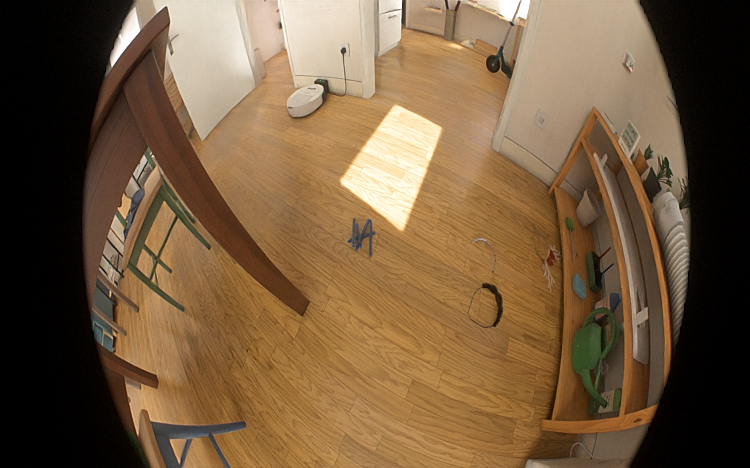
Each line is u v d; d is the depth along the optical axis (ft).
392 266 2.275
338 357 1.788
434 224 2.544
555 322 1.779
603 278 1.607
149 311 1.454
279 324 1.905
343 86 4.183
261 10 5.683
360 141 3.366
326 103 4.146
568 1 0.841
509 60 7.155
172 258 2.151
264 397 1.477
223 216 0.787
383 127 3.569
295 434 1.337
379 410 1.541
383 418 1.502
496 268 2.226
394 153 3.199
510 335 1.811
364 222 2.561
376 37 5.190
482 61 6.509
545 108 2.208
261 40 6.680
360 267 2.269
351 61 3.655
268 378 1.592
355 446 1.347
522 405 1.384
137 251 0.790
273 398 1.493
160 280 1.864
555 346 1.625
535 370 1.549
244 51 4.322
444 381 1.659
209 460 0.764
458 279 2.183
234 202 2.781
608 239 1.645
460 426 1.408
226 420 1.195
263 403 1.440
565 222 2.241
